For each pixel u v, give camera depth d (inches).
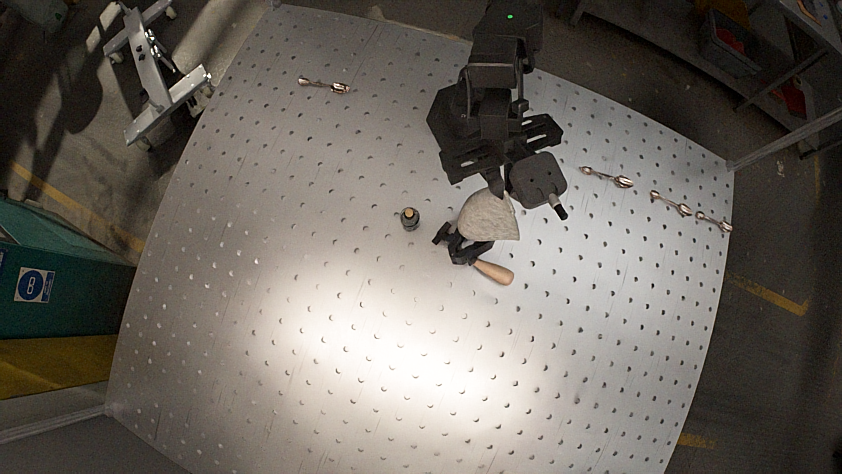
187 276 30.54
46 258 38.49
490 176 17.47
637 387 28.71
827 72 42.13
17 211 45.48
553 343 29.90
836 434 54.81
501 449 28.00
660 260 30.70
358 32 34.80
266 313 30.03
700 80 72.13
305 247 31.00
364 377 29.16
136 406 28.20
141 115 64.13
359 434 28.29
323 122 32.98
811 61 43.46
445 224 30.15
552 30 73.46
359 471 27.68
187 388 28.73
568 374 29.08
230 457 27.65
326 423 28.43
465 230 26.85
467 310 30.09
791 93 64.80
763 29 77.18
